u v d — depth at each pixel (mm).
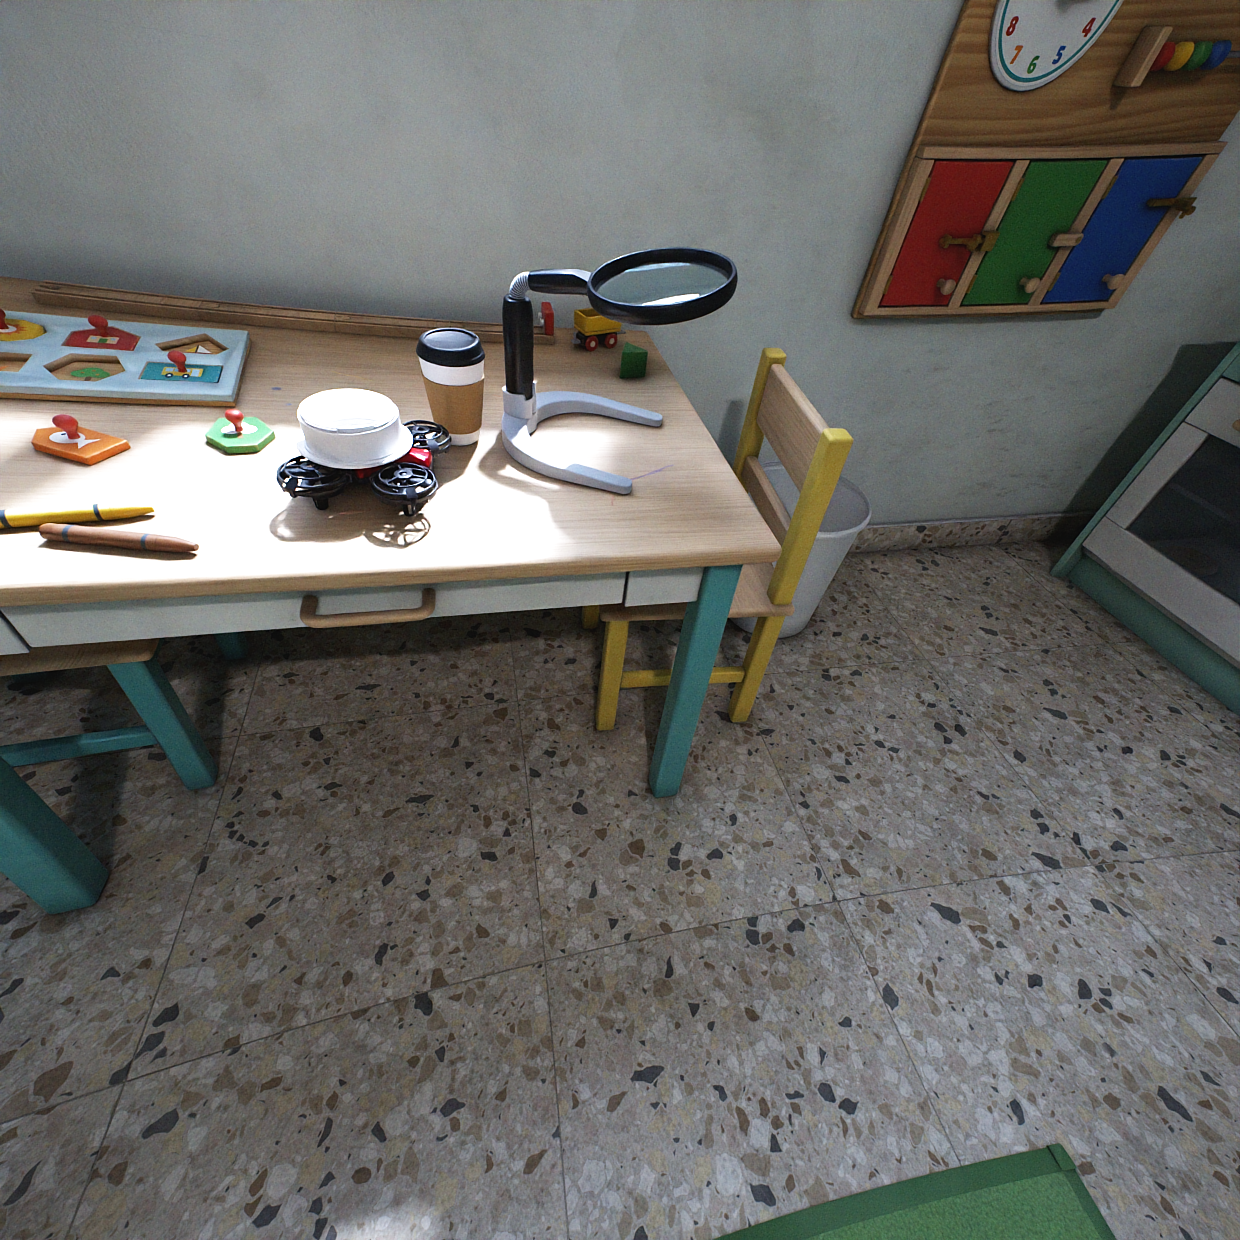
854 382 1224
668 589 696
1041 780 1099
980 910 924
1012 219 1061
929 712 1178
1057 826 1039
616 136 892
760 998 807
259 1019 749
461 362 646
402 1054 734
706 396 1170
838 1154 720
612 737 1055
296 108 815
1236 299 1309
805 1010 805
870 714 1157
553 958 811
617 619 873
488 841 906
